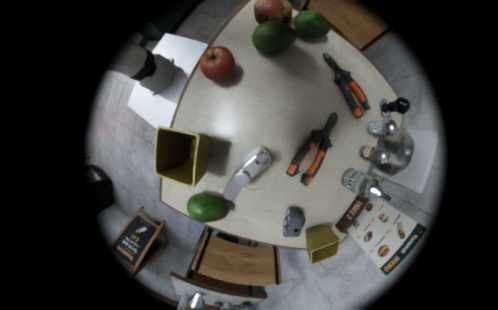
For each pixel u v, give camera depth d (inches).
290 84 8.40
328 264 13.10
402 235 4.66
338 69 7.82
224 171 9.48
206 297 17.20
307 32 6.17
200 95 7.99
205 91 7.96
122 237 21.81
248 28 6.85
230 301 17.98
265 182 9.97
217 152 9.10
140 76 7.56
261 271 13.97
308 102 8.81
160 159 5.80
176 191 9.52
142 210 40.61
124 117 30.08
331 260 13.15
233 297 16.81
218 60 5.43
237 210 10.38
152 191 38.89
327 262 13.53
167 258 37.36
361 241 8.19
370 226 8.27
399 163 7.09
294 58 7.88
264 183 9.98
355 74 8.40
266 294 19.61
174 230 44.23
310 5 9.18
